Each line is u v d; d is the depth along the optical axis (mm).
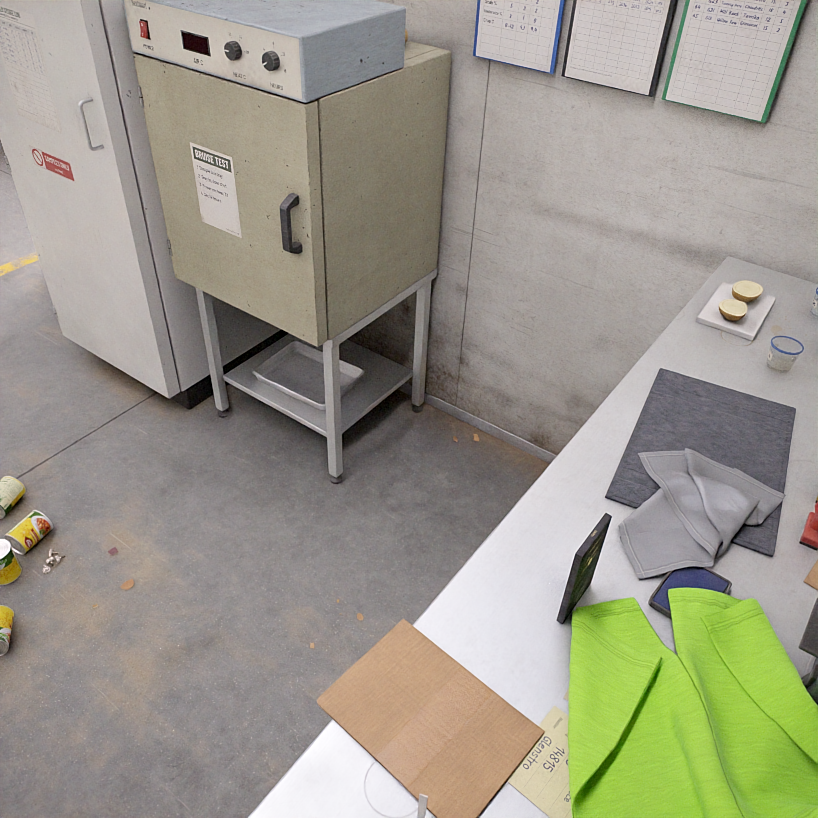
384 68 1693
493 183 2028
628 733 818
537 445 2435
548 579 981
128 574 2054
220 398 2507
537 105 1837
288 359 2543
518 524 1052
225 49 1565
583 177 1861
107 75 1835
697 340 1417
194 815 1585
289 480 2346
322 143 1628
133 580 2039
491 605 947
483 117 1944
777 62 1466
